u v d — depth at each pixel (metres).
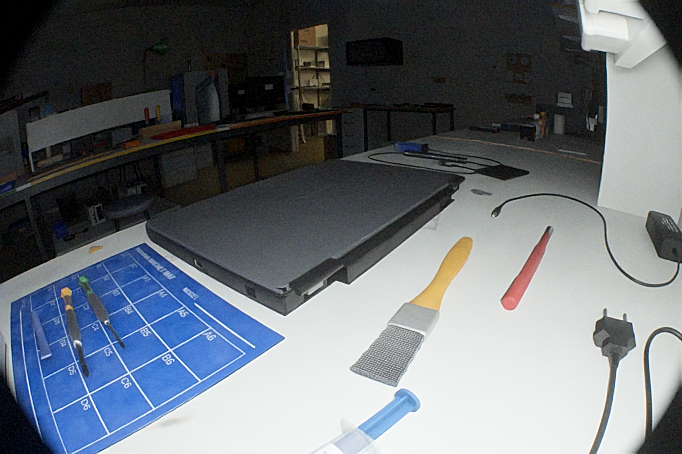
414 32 3.420
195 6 4.062
